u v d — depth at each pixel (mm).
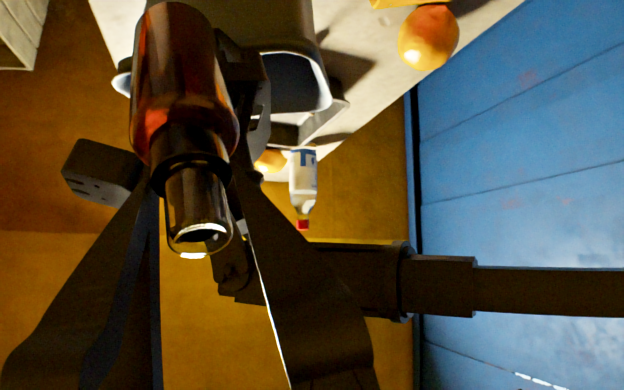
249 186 114
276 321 76
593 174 917
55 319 81
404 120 1818
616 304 137
